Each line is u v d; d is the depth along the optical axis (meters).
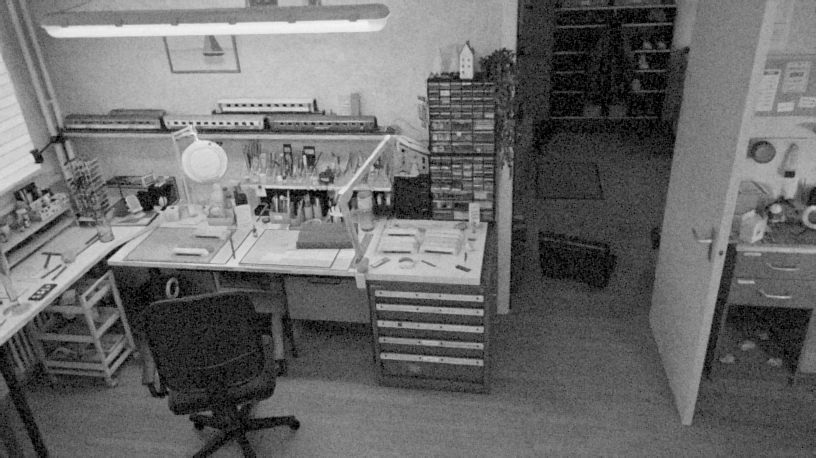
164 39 3.758
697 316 3.073
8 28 3.658
